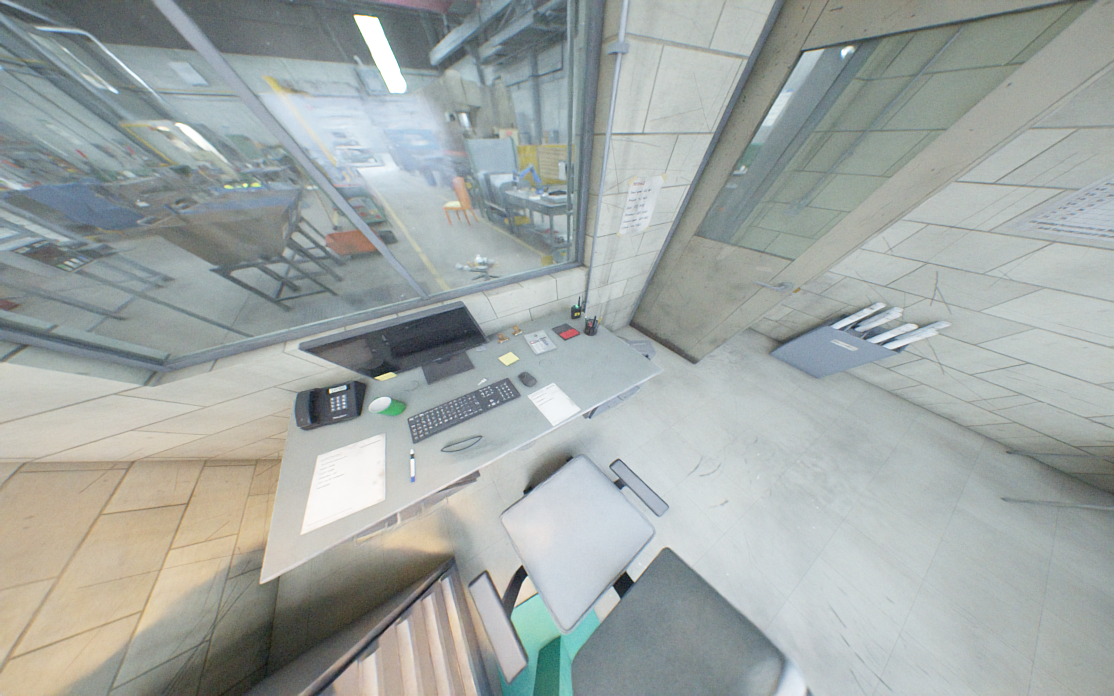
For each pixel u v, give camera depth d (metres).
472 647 0.783
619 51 0.535
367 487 0.658
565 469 0.914
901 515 1.101
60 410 0.604
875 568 0.969
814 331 1.559
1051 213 0.908
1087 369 1.026
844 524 1.079
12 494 0.622
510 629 0.506
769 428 1.433
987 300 1.124
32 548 0.603
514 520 0.791
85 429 0.670
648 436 1.404
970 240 1.072
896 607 0.889
